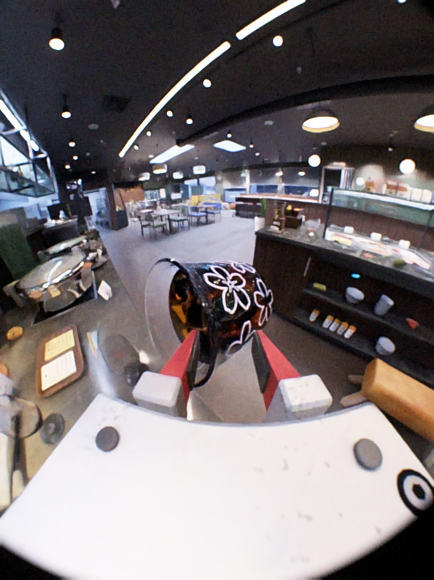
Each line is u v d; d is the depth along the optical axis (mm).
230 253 2937
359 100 833
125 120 2001
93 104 1305
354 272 763
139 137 2917
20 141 1252
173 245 3653
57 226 941
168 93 1140
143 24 418
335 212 1873
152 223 4352
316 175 5006
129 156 4295
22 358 239
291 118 1945
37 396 160
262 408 630
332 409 466
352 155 2444
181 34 557
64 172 3895
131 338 364
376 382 326
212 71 975
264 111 1619
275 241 1133
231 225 5164
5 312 397
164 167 3916
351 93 678
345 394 505
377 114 879
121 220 6497
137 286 2110
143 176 4924
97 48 526
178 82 978
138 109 1745
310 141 2854
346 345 753
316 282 1055
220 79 1192
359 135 1683
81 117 1495
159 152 4452
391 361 448
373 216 1359
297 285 1067
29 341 299
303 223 1462
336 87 749
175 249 3388
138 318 436
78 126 1704
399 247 648
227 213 7864
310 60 612
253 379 831
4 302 461
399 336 469
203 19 416
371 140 1644
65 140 1977
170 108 1704
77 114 1385
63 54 445
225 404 701
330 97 882
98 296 546
